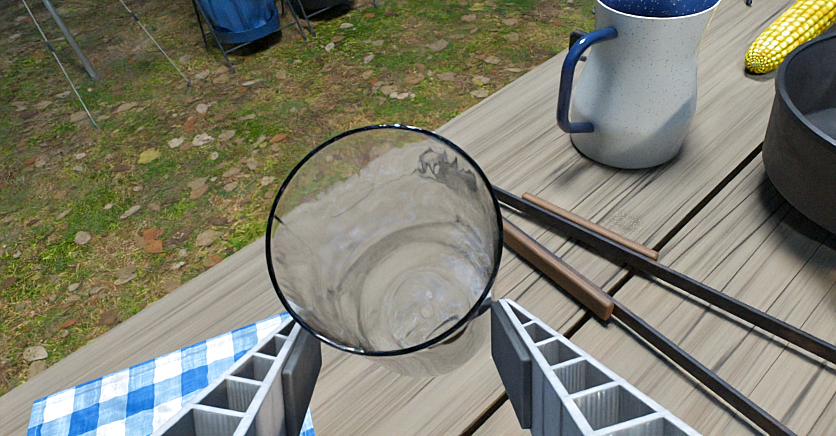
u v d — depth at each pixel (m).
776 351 0.358
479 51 2.256
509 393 0.107
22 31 3.037
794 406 0.331
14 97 2.444
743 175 0.482
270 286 0.451
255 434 0.076
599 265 0.427
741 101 0.562
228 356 0.404
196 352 0.410
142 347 0.420
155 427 0.369
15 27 3.090
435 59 2.255
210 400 0.084
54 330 1.420
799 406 0.331
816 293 0.387
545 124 0.572
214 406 0.085
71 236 1.689
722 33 0.666
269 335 0.108
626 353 0.370
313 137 1.936
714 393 0.343
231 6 2.267
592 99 0.479
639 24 0.409
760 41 0.577
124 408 0.382
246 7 2.264
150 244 1.618
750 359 0.356
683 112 0.462
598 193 0.487
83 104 2.098
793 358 0.354
